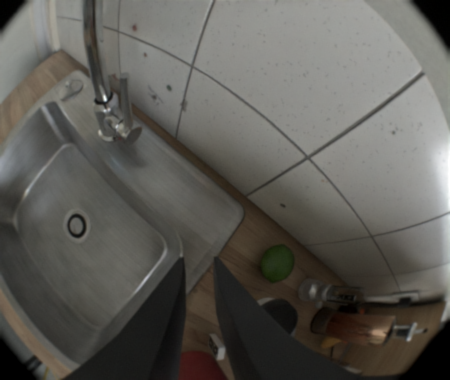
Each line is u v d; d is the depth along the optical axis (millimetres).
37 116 226
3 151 157
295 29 80
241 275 258
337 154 138
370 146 107
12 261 153
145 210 297
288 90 125
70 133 338
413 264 124
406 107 61
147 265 365
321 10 56
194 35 125
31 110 208
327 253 270
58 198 332
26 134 217
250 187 270
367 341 114
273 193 246
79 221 337
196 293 229
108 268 331
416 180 83
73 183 359
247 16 89
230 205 287
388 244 151
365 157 117
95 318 267
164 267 300
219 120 202
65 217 326
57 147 350
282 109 143
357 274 252
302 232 273
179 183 274
